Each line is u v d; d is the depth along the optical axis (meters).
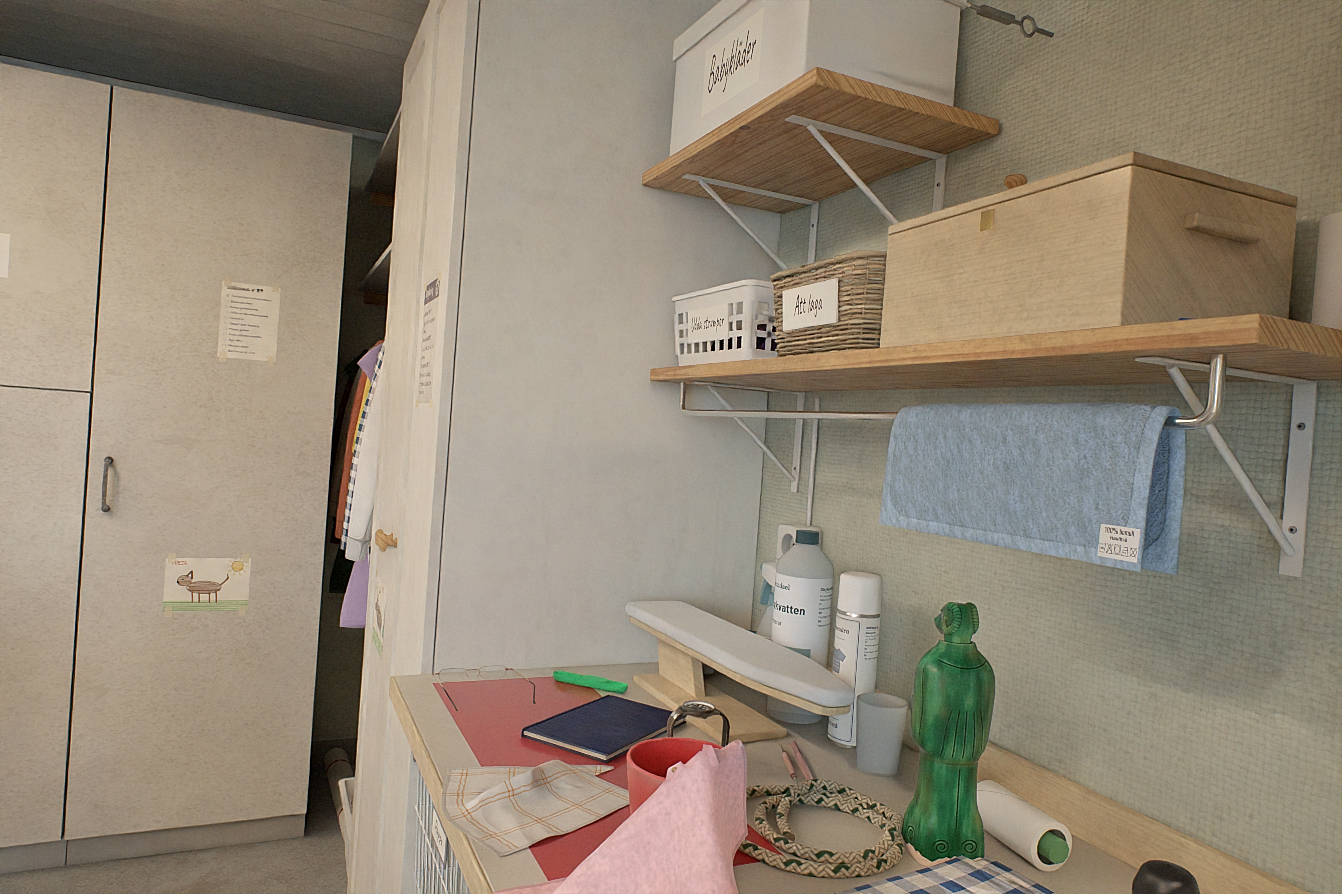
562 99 1.374
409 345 1.636
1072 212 0.707
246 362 2.418
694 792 0.639
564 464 1.400
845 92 0.991
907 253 0.900
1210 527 0.821
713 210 1.495
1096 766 0.915
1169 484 0.664
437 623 1.325
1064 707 0.955
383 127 3.052
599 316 1.415
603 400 1.424
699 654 1.173
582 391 1.408
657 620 1.282
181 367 2.351
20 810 2.238
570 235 1.389
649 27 1.432
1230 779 0.790
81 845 2.358
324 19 2.237
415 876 1.268
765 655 1.108
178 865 2.388
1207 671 0.815
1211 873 0.781
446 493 1.323
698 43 1.300
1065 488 0.705
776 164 1.267
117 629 2.313
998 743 1.035
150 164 2.302
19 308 2.195
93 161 2.248
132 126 2.281
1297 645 0.746
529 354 1.368
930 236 0.868
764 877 0.779
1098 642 0.922
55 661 2.257
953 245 0.836
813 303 1.066
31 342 2.208
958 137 1.106
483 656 1.357
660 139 1.448
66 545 2.257
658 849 0.631
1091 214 0.689
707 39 1.274
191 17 2.282
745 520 1.547
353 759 3.155
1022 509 0.741
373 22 2.234
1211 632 0.814
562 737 1.058
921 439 0.864
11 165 2.176
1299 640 0.745
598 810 0.886
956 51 1.141
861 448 1.308
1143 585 0.879
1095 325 0.679
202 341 2.370
